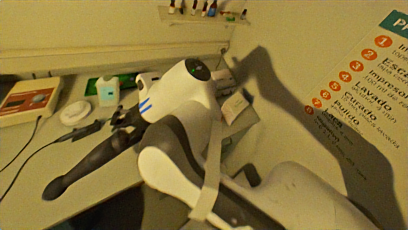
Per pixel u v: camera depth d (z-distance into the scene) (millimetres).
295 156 753
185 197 202
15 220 423
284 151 808
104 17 726
